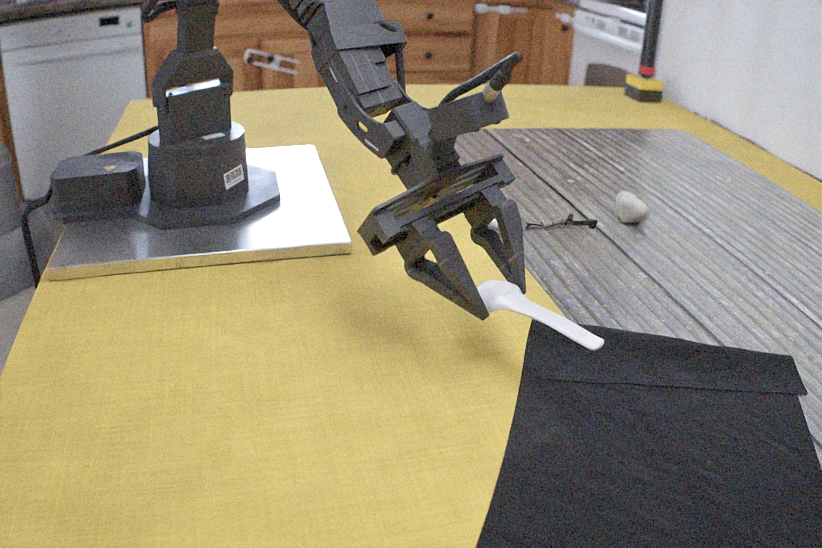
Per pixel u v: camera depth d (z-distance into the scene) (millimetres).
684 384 539
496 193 559
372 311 631
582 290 679
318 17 554
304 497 425
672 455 465
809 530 391
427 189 528
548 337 590
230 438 470
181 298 635
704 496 427
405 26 2557
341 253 727
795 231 855
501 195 560
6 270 1987
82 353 546
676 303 663
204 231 730
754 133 1262
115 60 2321
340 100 560
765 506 414
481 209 563
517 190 915
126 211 753
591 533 403
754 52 1209
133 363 540
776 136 1184
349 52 545
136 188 766
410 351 577
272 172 873
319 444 471
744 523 402
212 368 541
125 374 526
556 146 1106
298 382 532
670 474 449
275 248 703
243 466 446
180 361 547
